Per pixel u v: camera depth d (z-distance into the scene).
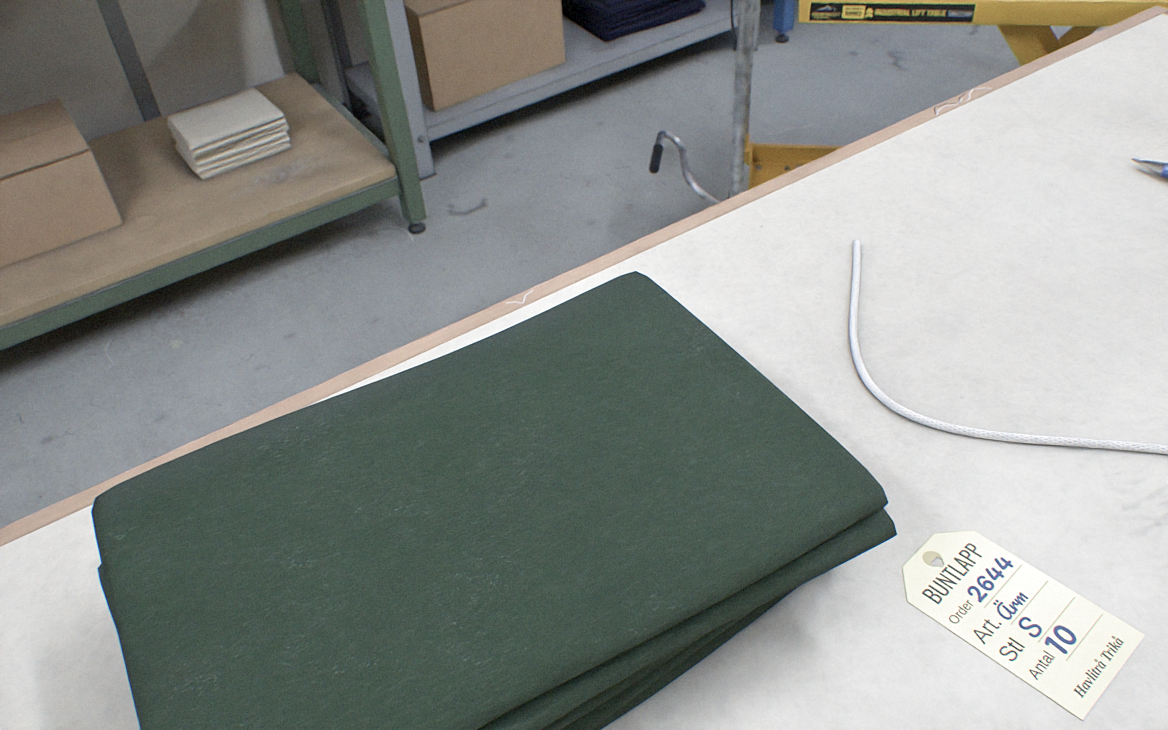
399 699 0.318
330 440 0.405
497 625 0.335
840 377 0.512
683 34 2.512
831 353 0.526
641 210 2.174
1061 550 0.428
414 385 0.426
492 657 0.327
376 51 1.871
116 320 2.006
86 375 1.891
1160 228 0.586
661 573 0.345
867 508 0.365
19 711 0.403
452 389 0.422
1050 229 0.591
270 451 0.402
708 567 0.346
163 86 2.279
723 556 0.349
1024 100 0.700
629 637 0.331
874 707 0.382
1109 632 0.398
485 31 2.259
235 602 0.348
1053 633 0.400
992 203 0.614
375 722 0.313
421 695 0.319
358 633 0.336
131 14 2.159
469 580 0.349
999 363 0.513
